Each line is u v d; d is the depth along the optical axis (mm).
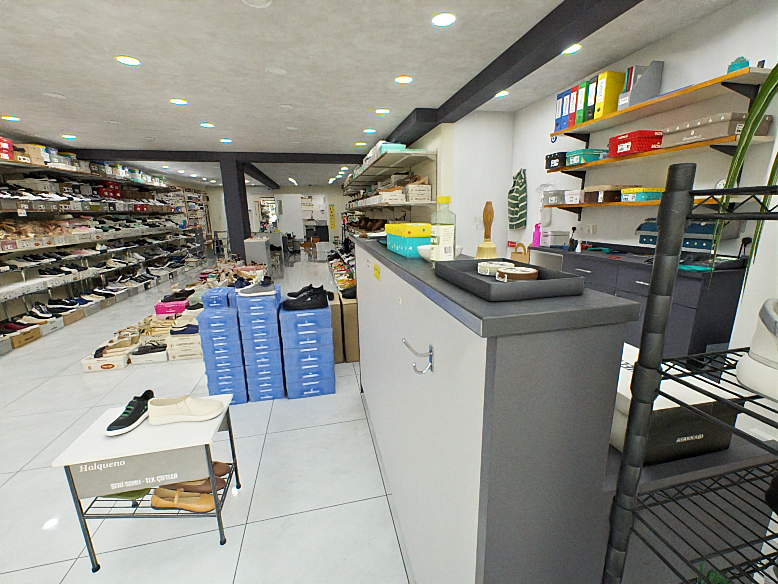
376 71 2832
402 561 1235
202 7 1917
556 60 2685
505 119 4098
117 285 5103
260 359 2246
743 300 1245
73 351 3229
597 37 2335
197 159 6222
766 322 362
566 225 3394
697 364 2009
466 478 616
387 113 4045
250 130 4744
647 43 2433
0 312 4040
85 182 6059
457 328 609
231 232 6624
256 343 2216
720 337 2003
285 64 2668
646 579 668
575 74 2972
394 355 1174
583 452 550
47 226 4638
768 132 1854
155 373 2747
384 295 1280
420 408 890
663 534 648
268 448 1844
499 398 488
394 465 1320
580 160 2733
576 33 1983
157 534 1357
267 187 13733
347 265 6915
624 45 2457
